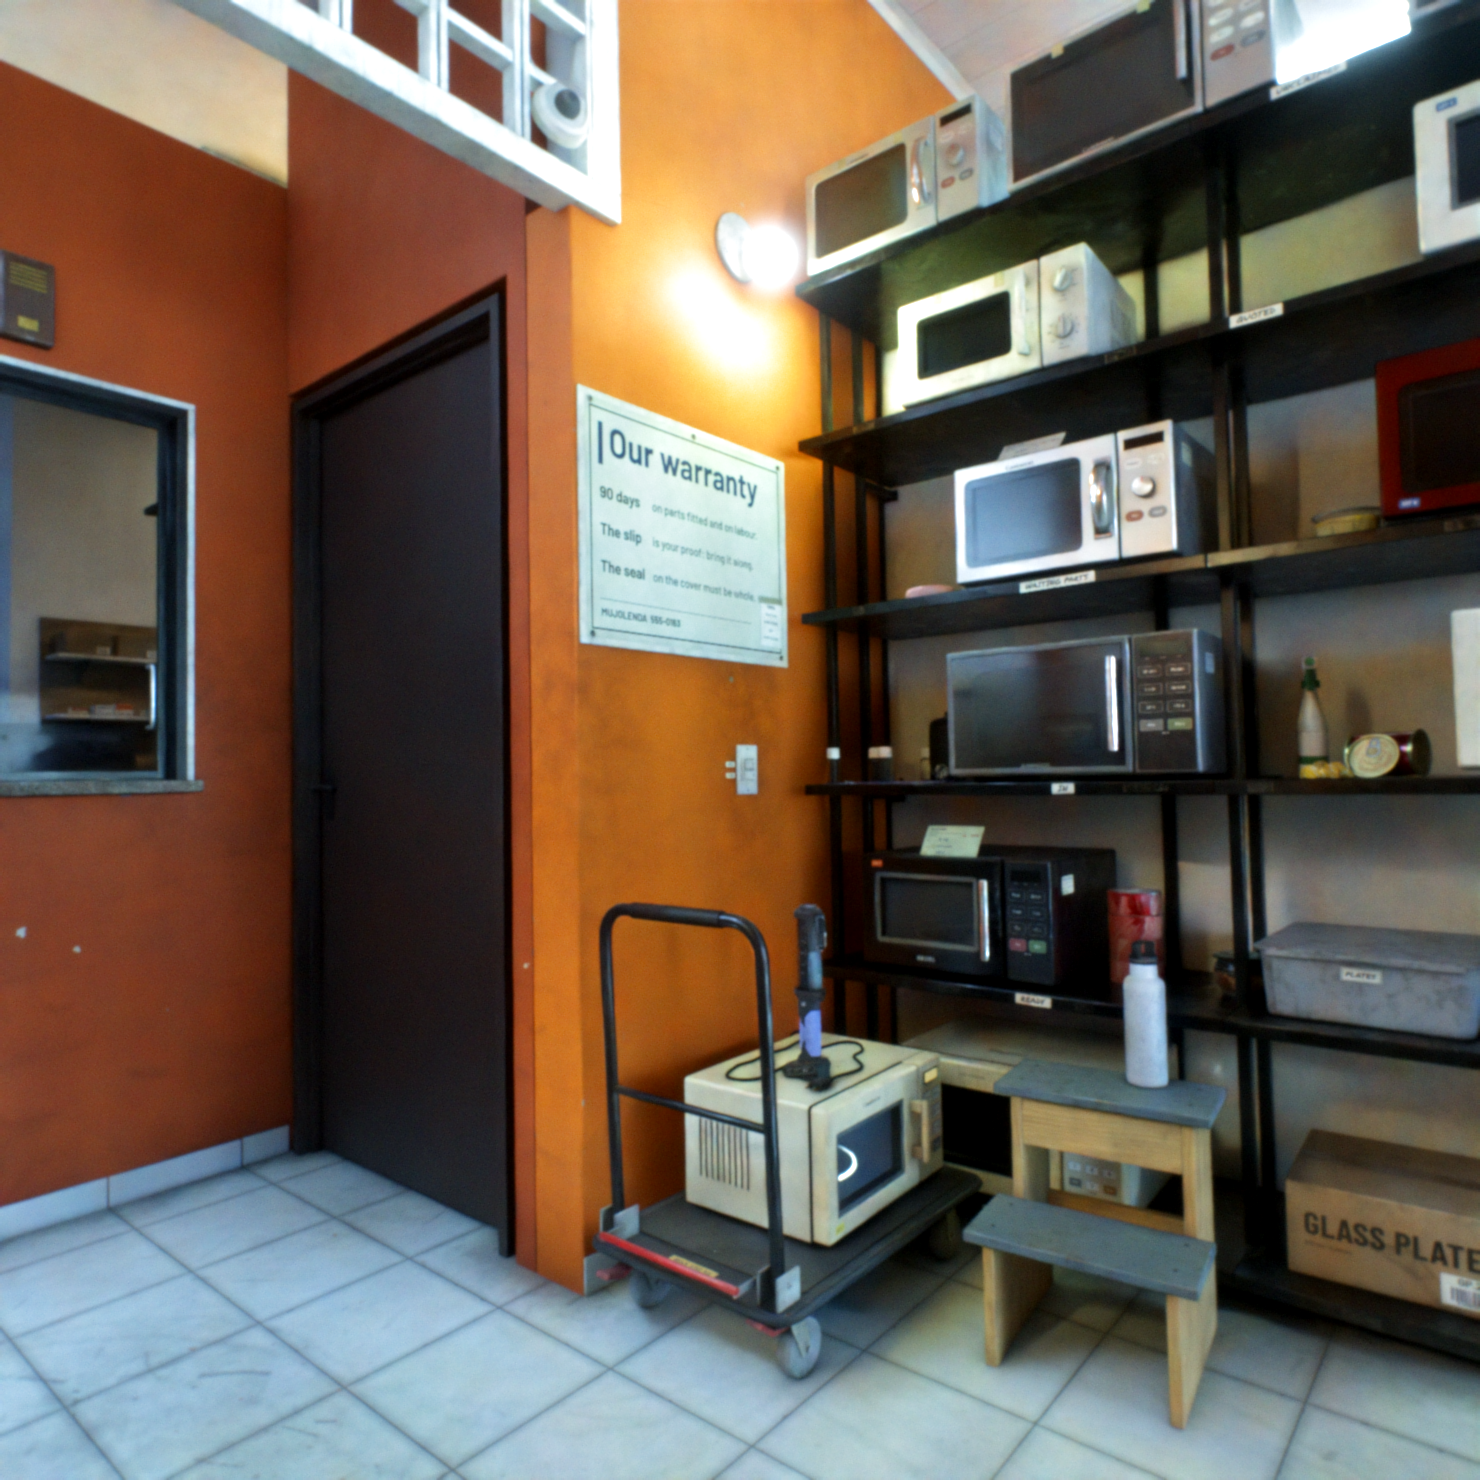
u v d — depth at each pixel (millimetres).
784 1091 1899
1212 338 1912
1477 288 1730
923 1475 1443
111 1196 2417
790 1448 1506
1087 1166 2036
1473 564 1914
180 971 2564
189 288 2646
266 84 3030
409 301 2433
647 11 2247
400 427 2568
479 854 2313
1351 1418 1551
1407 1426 1530
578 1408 1611
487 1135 2275
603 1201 2008
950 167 2283
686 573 2264
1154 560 2013
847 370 2839
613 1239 1782
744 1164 1900
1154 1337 1782
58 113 2426
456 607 2391
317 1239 2225
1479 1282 1679
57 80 2996
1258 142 1958
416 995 2474
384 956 2573
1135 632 2460
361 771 2664
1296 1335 1780
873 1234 1860
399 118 1771
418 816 2482
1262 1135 2091
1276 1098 2240
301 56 1616
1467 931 2020
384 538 2609
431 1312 1910
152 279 2576
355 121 2618
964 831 2322
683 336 2299
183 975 2569
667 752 2204
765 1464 1472
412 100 1735
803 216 2697
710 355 2371
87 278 2460
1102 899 2324
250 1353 1784
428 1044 2436
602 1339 1808
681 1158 2188
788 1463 1473
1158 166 2030
